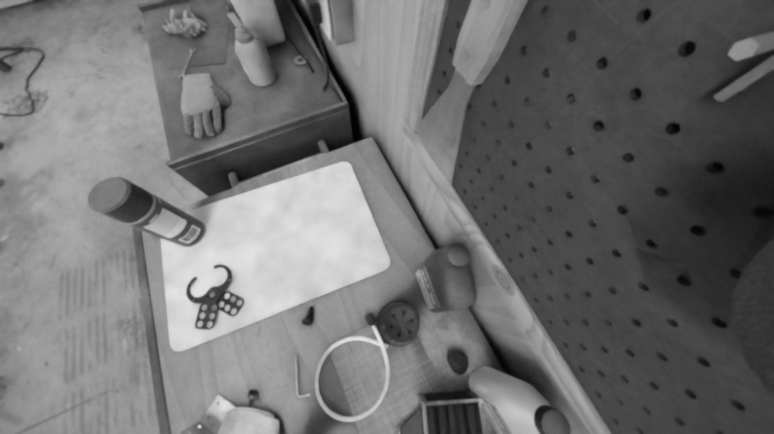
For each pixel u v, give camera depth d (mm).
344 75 759
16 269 1404
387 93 516
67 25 2182
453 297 388
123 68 2001
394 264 571
